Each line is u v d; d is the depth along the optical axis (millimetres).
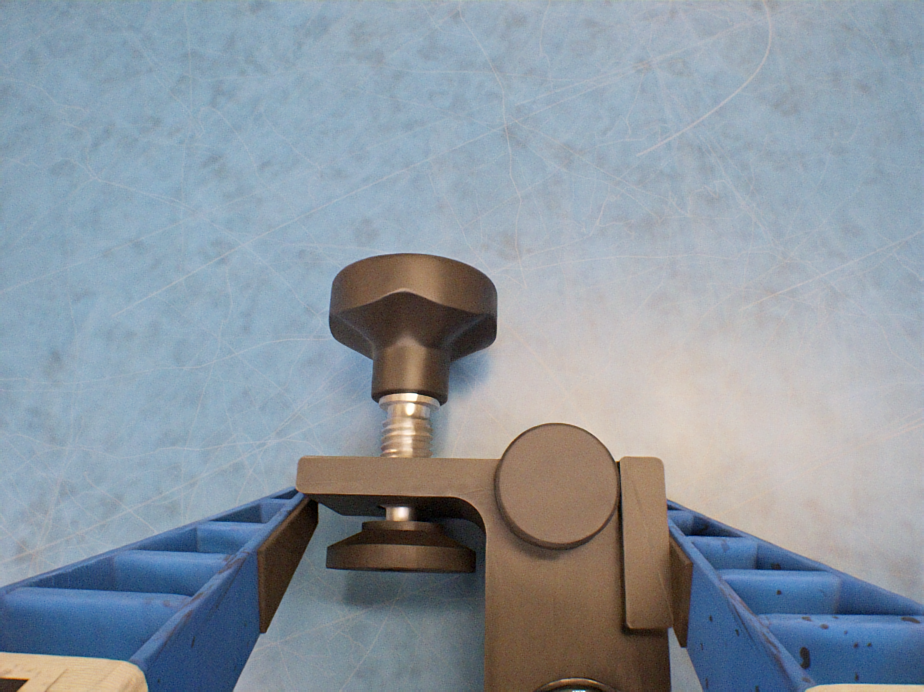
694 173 174
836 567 143
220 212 176
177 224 176
